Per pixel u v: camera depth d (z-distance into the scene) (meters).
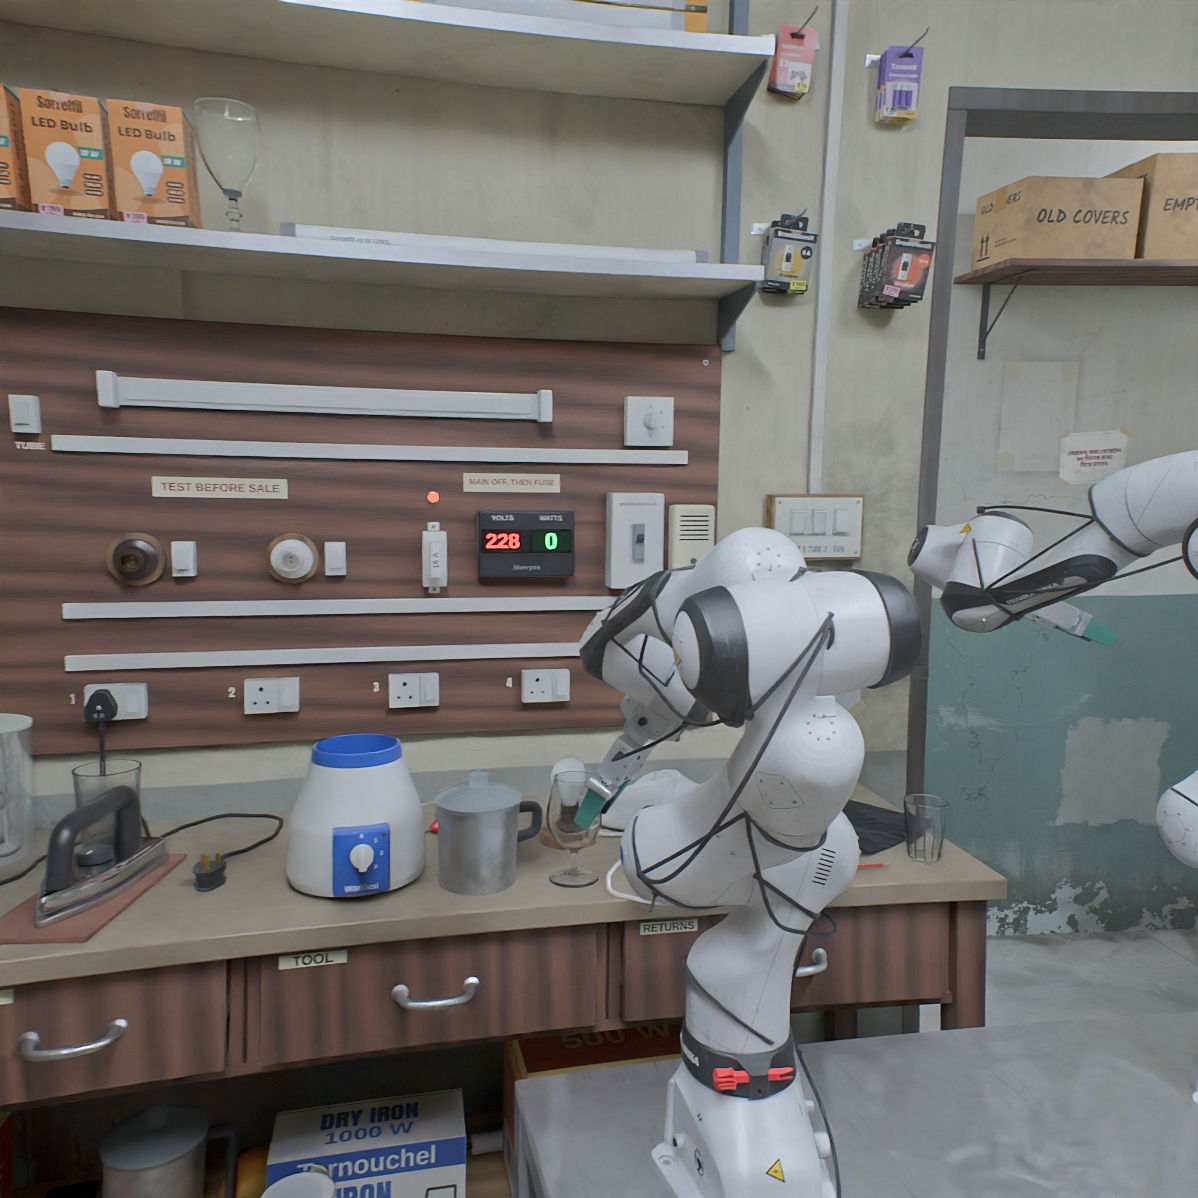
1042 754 3.386
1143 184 2.990
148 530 1.700
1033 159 3.143
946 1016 1.626
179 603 1.711
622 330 1.831
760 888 1.032
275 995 1.383
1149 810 3.481
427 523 1.783
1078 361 3.248
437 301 1.764
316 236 1.526
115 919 1.397
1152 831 3.492
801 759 0.917
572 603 1.839
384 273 1.642
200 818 1.777
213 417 1.699
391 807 1.450
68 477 1.669
